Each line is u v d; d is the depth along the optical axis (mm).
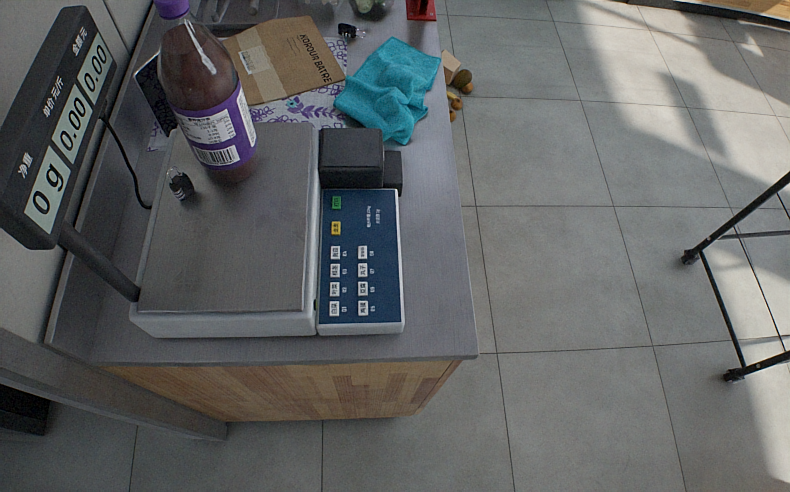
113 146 726
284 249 626
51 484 1271
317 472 1363
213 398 962
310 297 616
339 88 923
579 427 1475
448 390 1502
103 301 691
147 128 848
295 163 692
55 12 579
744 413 1523
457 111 2061
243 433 1397
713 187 1979
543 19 2420
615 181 1946
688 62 2372
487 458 1415
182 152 687
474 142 1986
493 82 2163
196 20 970
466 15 2381
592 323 1644
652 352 1608
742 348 1636
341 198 741
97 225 680
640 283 1731
